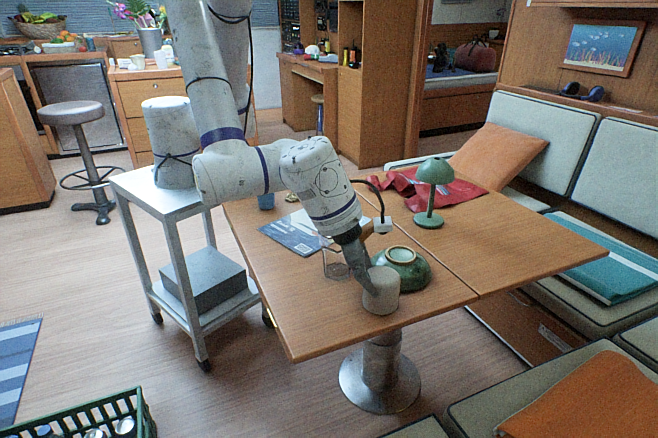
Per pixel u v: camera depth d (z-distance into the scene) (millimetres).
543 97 1921
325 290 914
